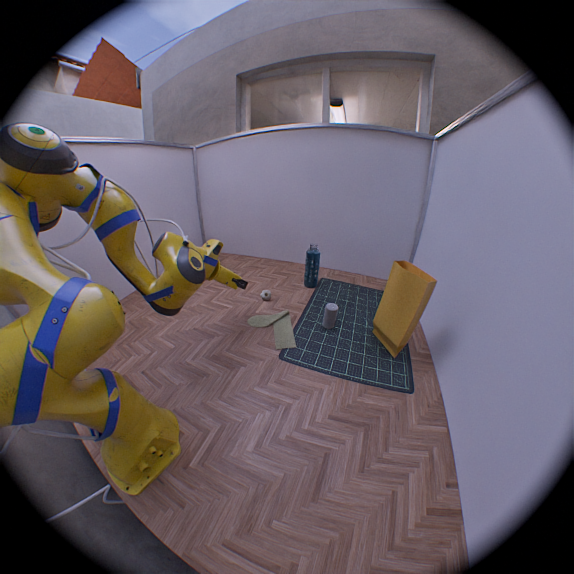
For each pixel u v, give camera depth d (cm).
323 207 93.4
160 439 24.2
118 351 48.7
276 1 32.7
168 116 91.8
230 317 70.0
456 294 43.1
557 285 11.6
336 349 56.5
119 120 155.2
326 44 44.6
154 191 81.5
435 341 50.6
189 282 35.5
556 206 10.9
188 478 22.8
